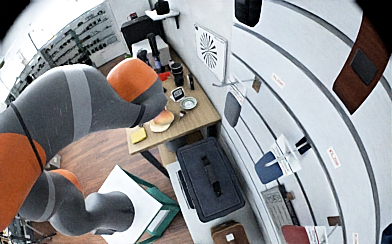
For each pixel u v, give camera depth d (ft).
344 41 0.176
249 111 1.323
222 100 2.089
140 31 3.379
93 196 1.589
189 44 2.291
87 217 1.169
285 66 0.632
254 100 1.155
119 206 1.851
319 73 0.422
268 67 0.783
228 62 1.397
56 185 0.710
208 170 1.912
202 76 2.486
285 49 0.553
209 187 1.943
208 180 1.986
